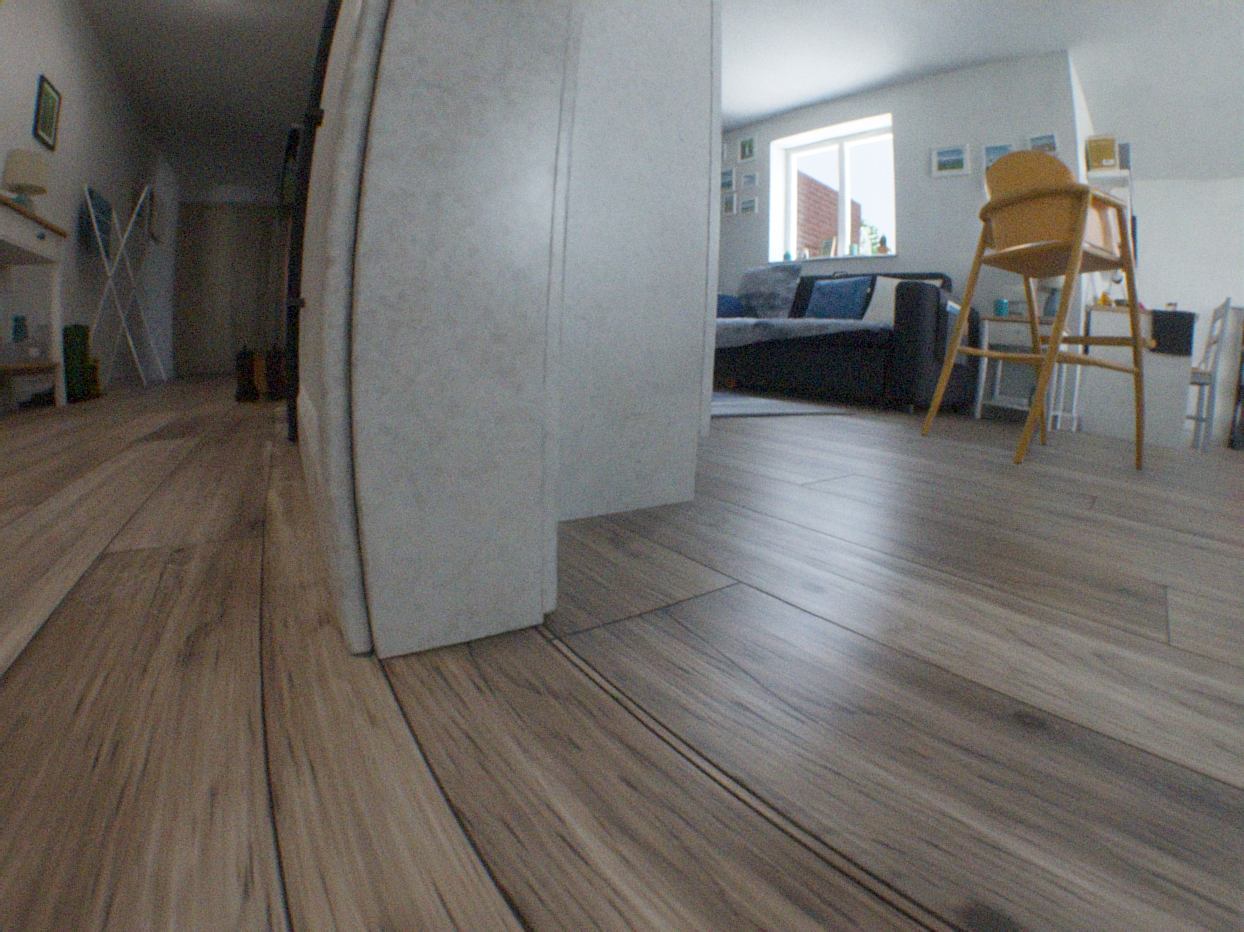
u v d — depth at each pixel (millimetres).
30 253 1207
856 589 370
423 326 236
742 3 2196
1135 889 98
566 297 469
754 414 1607
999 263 1240
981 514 583
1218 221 2467
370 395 227
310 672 229
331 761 172
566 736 210
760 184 3877
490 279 251
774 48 2624
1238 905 79
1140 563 394
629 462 548
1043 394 968
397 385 234
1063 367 2221
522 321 266
